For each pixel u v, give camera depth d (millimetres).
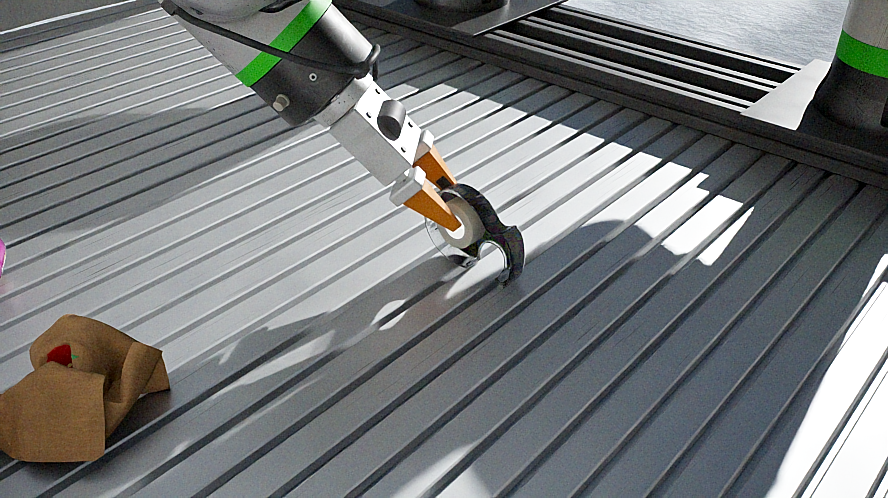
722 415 676
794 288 803
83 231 858
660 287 820
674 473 624
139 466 603
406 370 694
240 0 568
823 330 750
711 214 914
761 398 676
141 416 644
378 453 618
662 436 639
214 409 652
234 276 798
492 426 643
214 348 717
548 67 1206
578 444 630
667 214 912
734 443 634
